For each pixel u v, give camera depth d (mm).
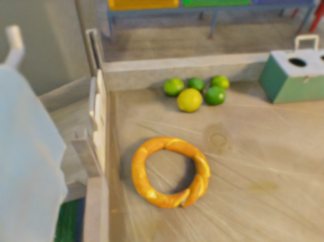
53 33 861
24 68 1010
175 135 545
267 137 546
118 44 2090
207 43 2128
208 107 607
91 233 338
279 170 489
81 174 493
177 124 567
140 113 589
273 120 582
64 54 941
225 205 439
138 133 547
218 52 2035
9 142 169
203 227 412
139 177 446
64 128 607
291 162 502
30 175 192
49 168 230
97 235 336
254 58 637
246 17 2491
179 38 2176
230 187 463
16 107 186
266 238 401
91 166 367
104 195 402
